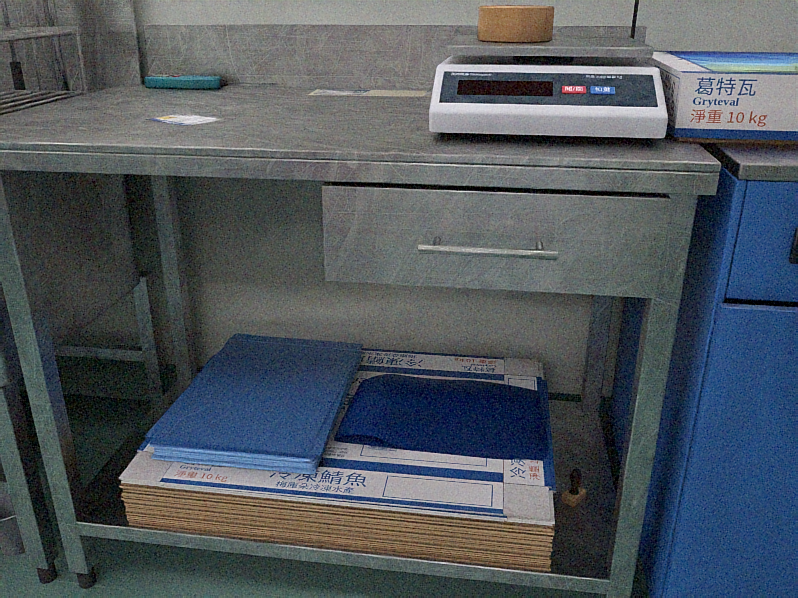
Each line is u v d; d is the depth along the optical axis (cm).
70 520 125.2
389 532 116.5
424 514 114.5
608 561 113.9
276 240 168.5
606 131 90.7
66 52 152.2
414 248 92.7
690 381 98.2
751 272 87.3
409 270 94.0
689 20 137.6
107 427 180.9
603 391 170.9
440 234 91.5
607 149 89.6
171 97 133.6
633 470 104.2
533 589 131.8
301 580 134.0
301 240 167.6
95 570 136.3
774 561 101.0
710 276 91.8
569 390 172.2
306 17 148.0
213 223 169.3
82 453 170.7
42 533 128.9
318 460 123.6
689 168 83.7
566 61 105.2
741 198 84.1
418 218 91.1
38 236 121.3
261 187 164.0
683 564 103.5
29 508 125.6
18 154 96.0
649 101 90.9
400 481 119.6
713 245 91.3
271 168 91.4
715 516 99.5
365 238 93.2
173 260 158.9
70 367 192.0
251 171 92.0
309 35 143.3
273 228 167.4
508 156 86.4
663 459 110.7
